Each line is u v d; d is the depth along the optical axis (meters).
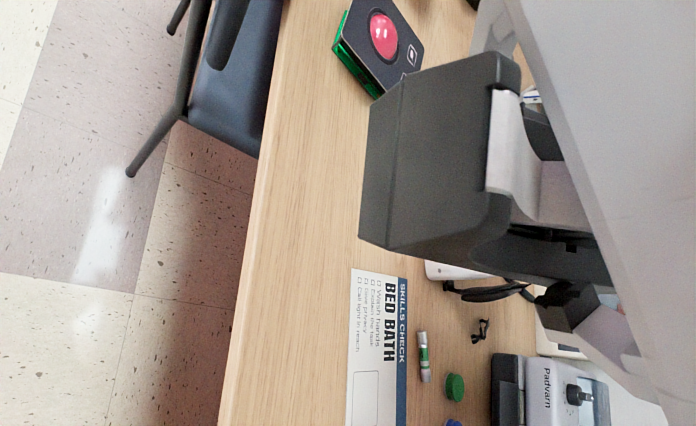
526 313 0.673
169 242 0.936
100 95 0.871
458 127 0.089
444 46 0.587
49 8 0.824
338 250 0.381
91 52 0.869
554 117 0.096
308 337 0.343
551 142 0.141
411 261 0.462
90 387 0.791
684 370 0.087
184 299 0.943
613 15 0.075
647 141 0.077
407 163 0.108
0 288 0.715
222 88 0.609
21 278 0.738
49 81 0.808
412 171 0.105
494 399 0.536
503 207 0.080
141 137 0.921
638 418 0.608
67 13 0.846
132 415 0.836
